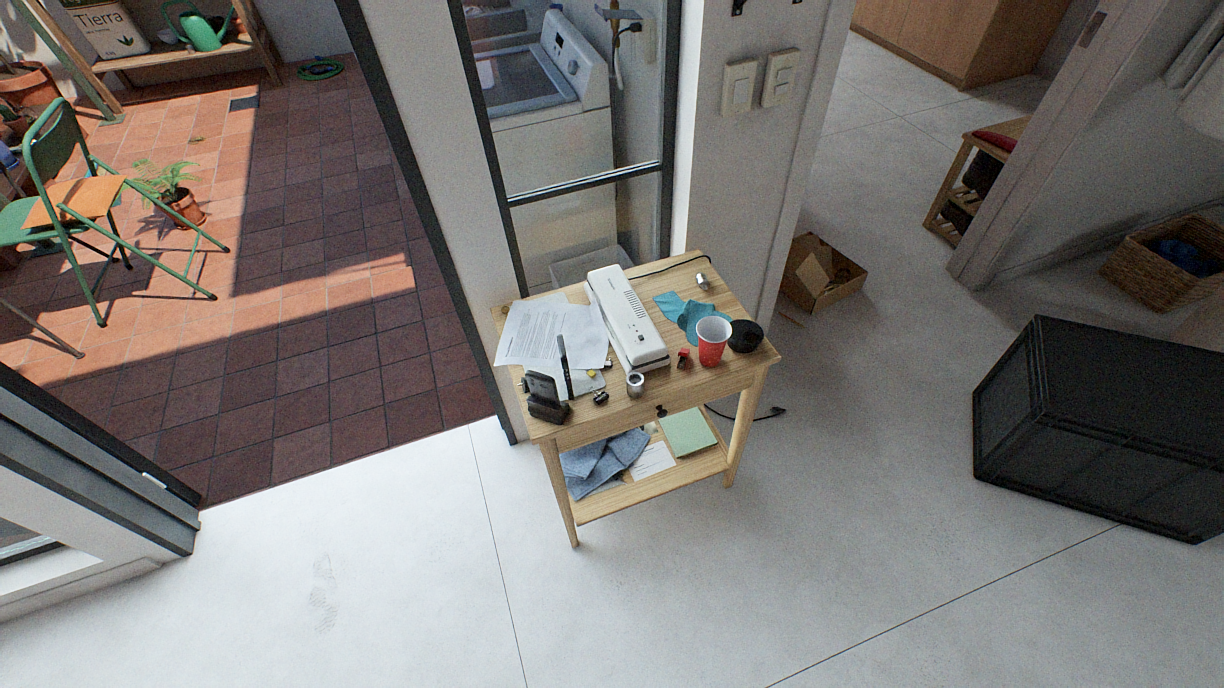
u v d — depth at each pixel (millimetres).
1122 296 2324
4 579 1621
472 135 1108
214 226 2941
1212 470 1426
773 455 1902
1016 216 2095
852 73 3811
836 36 1231
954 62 3519
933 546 1678
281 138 3549
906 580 1617
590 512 1627
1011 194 2088
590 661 1513
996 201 2140
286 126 3655
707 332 1245
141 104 3944
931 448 1895
